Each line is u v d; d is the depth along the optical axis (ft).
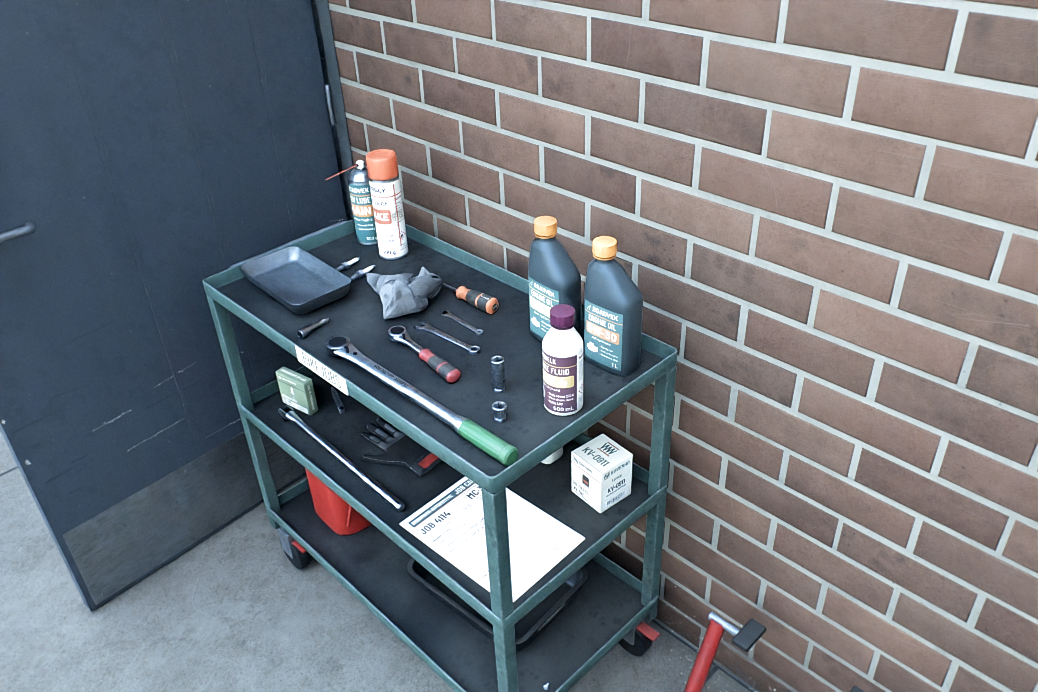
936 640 4.757
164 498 7.113
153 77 5.822
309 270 6.041
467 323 5.403
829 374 4.527
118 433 6.581
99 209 5.863
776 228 4.389
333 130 11.866
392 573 6.474
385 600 6.262
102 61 5.539
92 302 6.058
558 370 4.427
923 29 3.478
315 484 6.698
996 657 4.512
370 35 6.206
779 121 4.118
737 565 5.730
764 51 4.026
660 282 5.140
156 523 7.142
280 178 6.866
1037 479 3.936
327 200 7.296
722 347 4.996
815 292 4.386
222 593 7.108
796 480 5.014
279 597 7.049
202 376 6.974
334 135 11.902
